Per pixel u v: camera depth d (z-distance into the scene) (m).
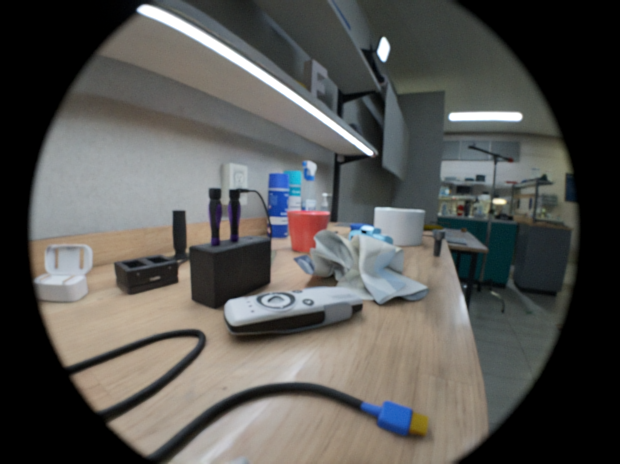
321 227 0.566
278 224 0.720
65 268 0.281
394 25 2.002
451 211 5.402
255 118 0.768
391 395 0.156
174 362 0.178
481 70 2.520
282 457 0.111
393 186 3.235
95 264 0.386
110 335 0.201
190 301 0.289
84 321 0.216
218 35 0.308
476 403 0.142
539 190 4.449
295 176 0.778
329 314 0.245
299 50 0.941
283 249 0.601
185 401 0.142
